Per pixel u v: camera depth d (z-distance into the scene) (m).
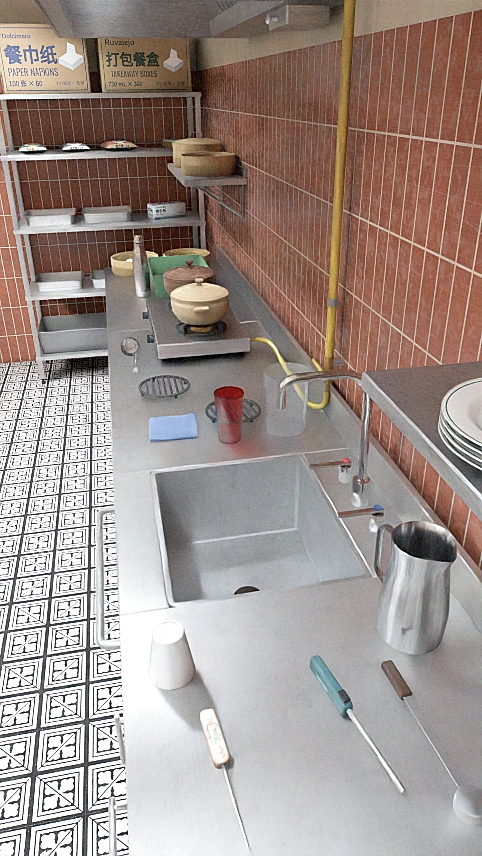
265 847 0.877
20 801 1.810
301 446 1.862
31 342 4.719
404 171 1.414
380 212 1.562
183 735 1.030
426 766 0.979
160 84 3.746
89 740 1.978
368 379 1.005
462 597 1.272
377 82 1.503
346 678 1.127
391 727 1.039
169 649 1.080
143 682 1.124
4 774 1.883
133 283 3.468
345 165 1.668
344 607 1.281
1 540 2.869
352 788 0.949
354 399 1.879
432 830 0.894
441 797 0.936
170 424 1.982
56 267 4.507
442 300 1.307
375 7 1.472
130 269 3.553
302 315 2.325
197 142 3.324
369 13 1.507
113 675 2.198
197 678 1.130
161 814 0.918
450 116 1.205
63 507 3.092
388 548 1.444
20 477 3.338
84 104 4.077
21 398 4.202
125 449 1.858
